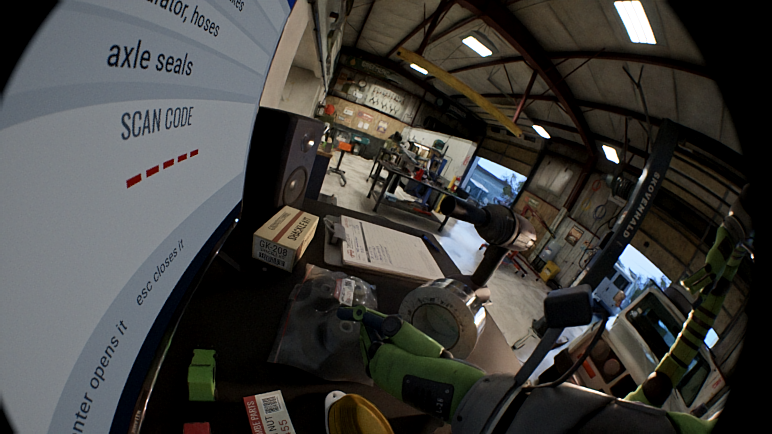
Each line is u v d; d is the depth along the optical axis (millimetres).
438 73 2679
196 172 155
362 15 4001
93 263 55
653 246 2144
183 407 138
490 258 359
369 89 8200
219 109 152
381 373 156
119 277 78
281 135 359
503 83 4548
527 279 4440
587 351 61
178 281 161
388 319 188
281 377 220
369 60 7344
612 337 866
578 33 1199
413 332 167
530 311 3033
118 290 77
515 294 3363
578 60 1763
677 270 1431
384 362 157
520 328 2462
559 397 64
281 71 1297
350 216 681
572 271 4528
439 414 118
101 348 57
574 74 2167
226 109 166
